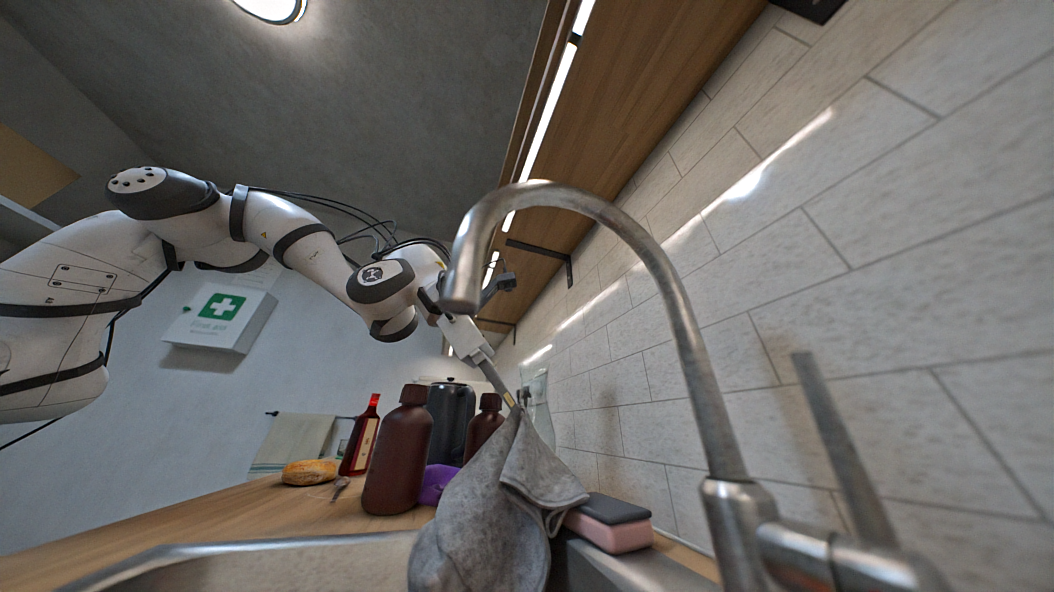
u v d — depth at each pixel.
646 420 0.323
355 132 1.305
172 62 1.033
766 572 0.118
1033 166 0.114
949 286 0.131
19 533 0.803
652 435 0.309
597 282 0.511
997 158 0.123
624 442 0.353
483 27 0.940
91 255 0.334
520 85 1.110
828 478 0.161
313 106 1.192
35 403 0.307
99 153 1.228
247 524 0.248
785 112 0.227
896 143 0.158
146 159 1.419
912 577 0.083
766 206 0.230
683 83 0.324
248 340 1.269
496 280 0.437
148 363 1.122
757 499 0.132
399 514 0.304
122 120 1.246
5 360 0.284
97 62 1.030
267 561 0.196
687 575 0.185
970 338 0.123
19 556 0.168
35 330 0.310
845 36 0.192
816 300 0.185
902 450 0.136
